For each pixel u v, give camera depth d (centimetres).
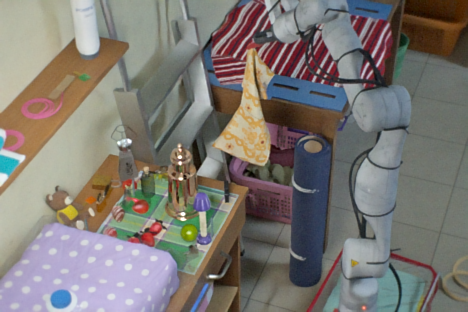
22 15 210.3
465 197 372.4
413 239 353.6
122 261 215.8
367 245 206.5
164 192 257.7
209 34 336.4
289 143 383.4
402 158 392.5
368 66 319.7
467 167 387.3
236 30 338.9
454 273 338.0
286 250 349.5
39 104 212.9
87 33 222.0
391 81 420.7
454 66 447.8
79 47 225.3
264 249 350.0
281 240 353.8
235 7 355.0
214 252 240.4
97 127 262.2
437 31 444.6
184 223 247.6
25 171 228.1
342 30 193.9
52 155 239.8
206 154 319.5
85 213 246.4
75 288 209.0
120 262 215.5
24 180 228.7
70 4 218.5
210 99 301.6
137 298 206.8
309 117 309.3
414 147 398.4
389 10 350.0
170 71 276.2
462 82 436.9
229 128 251.2
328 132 308.8
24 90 217.4
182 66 278.9
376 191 192.6
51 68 224.7
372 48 326.2
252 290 333.5
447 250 348.7
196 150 337.8
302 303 328.4
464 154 394.2
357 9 352.5
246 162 367.4
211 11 332.7
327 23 196.6
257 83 244.9
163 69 276.4
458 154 394.2
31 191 233.5
